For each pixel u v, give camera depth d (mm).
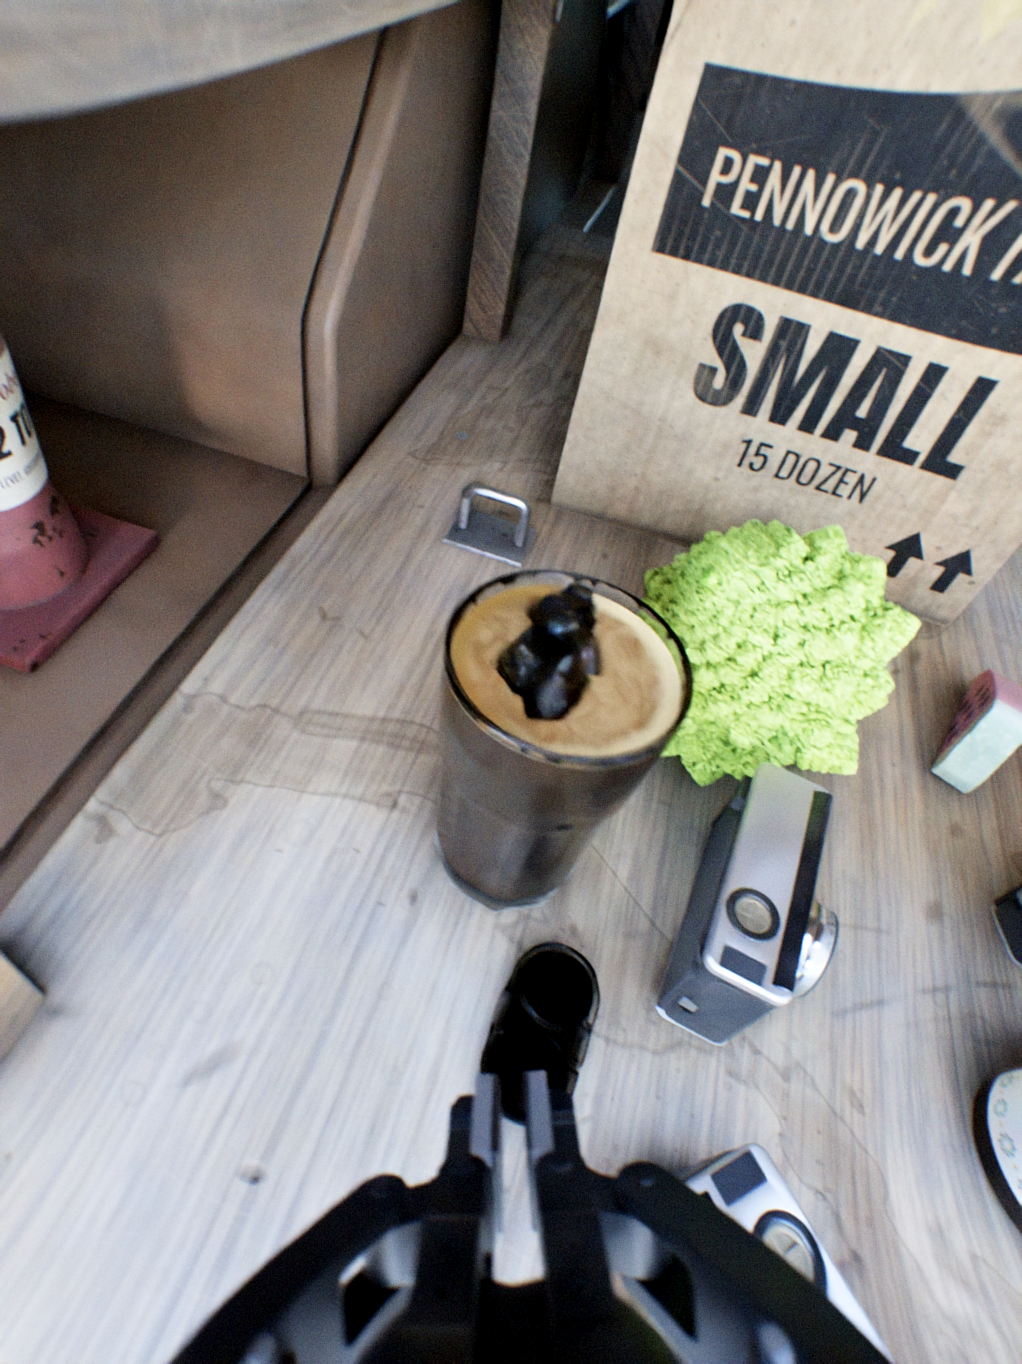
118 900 329
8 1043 280
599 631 282
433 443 599
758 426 475
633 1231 154
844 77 347
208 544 503
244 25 227
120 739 396
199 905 333
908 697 484
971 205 364
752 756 382
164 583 474
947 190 362
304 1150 278
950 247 376
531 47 549
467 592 491
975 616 552
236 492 543
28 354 563
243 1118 282
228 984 313
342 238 465
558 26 559
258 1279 140
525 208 646
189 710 400
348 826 368
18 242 498
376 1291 157
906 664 505
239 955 322
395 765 395
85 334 533
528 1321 128
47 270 503
